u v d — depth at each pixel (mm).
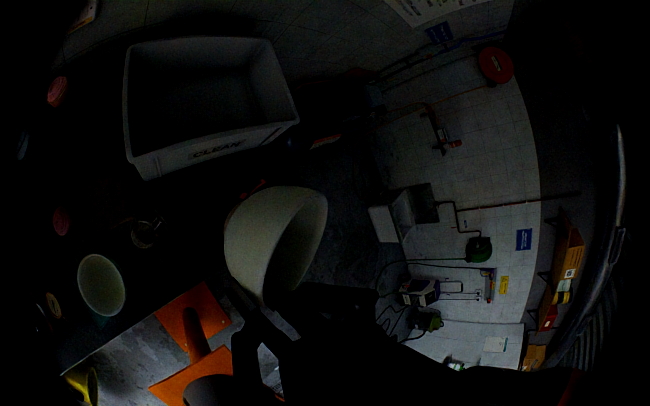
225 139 331
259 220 132
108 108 216
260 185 475
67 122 123
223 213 425
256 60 424
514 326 1678
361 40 752
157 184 323
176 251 338
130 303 239
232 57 384
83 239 179
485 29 607
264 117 490
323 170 1893
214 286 1114
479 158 1590
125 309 226
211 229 401
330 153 1986
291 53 703
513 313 1724
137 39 190
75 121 145
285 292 133
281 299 127
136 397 401
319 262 1731
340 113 1281
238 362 83
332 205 1918
